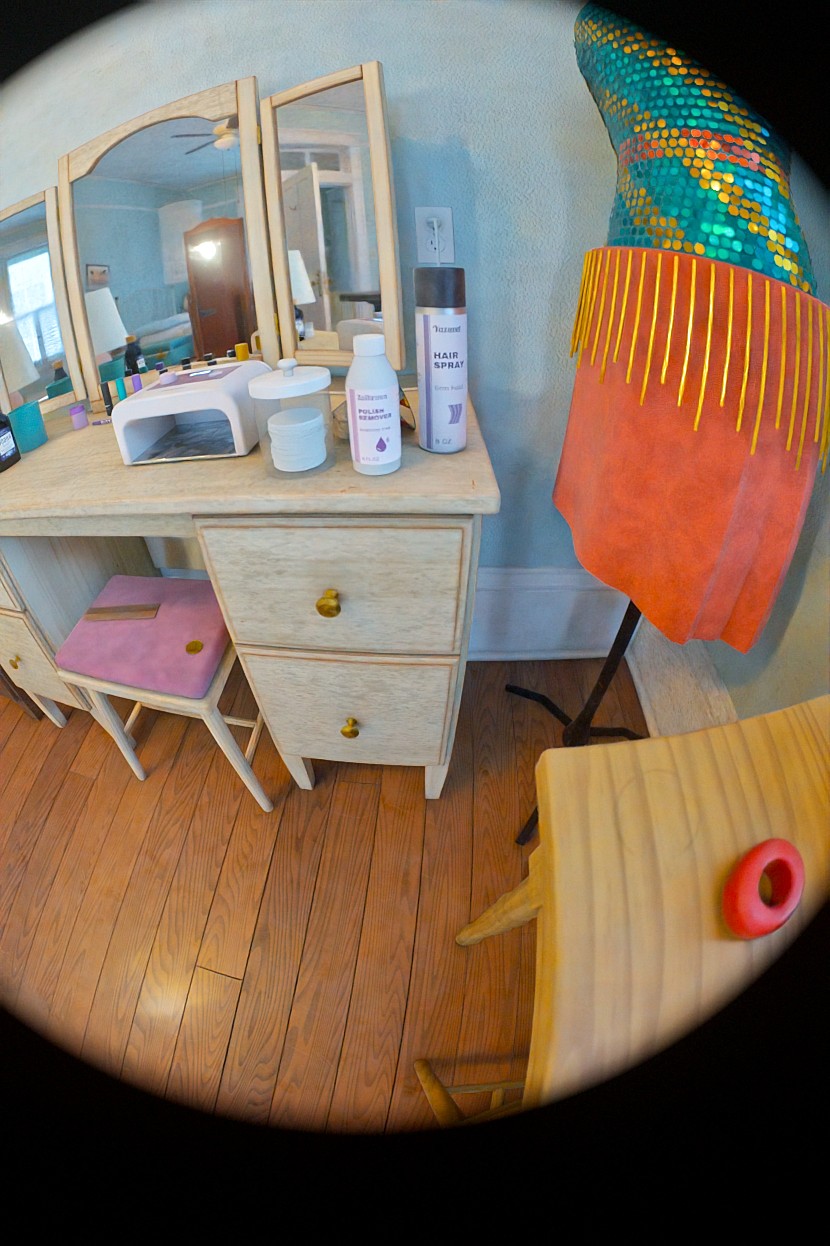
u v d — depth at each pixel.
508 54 0.382
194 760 0.965
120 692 0.654
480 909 0.630
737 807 0.143
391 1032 0.415
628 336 0.349
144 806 0.843
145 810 0.834
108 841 0.747
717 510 0.301
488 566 1.047
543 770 0.201
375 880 0.711
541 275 0.664
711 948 0.084
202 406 0.473
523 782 0.864
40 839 0.706
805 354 0.197
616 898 0.129
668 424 0.337
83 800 0.830
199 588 0.811
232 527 0.472
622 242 0.338
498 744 0.960
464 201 0.605
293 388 0.392
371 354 0.380
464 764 0.928
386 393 0.394
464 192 0.594
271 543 0.477
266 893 0.687
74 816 0.786
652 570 0.392
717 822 0.141
